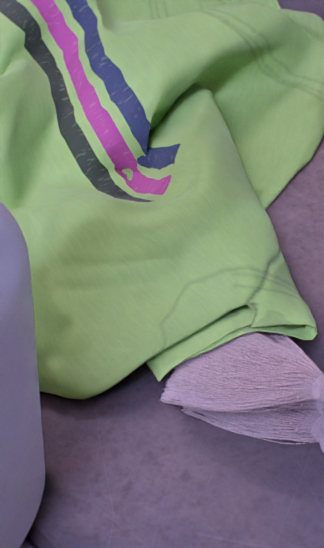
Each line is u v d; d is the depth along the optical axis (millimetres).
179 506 465
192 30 575
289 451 481
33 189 556
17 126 553
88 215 510
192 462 477
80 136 561
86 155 558
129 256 506
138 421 487
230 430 485
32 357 405
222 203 514
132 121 554
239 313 499
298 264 538
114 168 562
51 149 566
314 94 592
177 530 459
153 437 483
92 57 569
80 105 570
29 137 562
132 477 472
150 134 566
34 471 438
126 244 507
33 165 561
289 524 462
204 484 471
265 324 490
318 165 574
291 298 504
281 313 495
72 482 470
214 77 595
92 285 505
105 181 559
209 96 572
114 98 563
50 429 484
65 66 582
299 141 578
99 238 509
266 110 590
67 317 500
